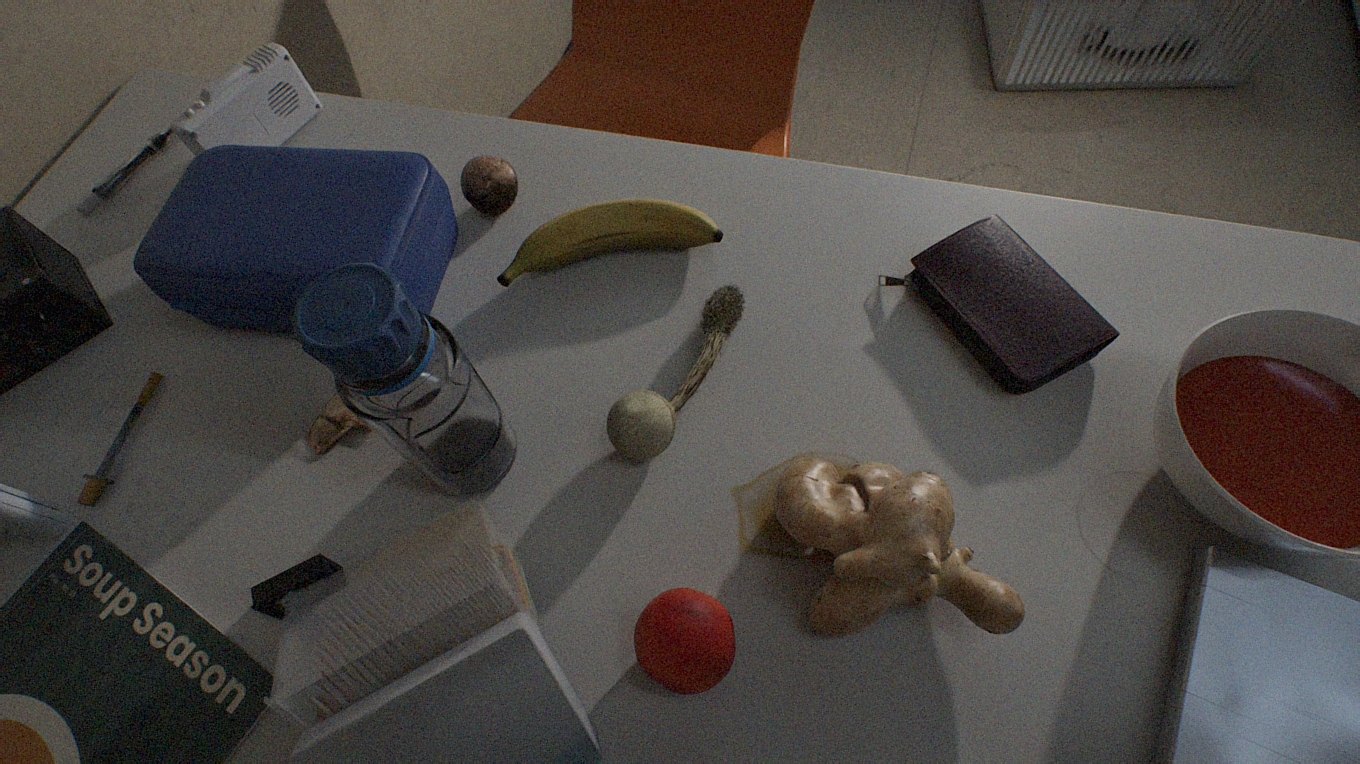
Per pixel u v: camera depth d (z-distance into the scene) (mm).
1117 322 454
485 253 538
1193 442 383
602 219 495
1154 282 464
